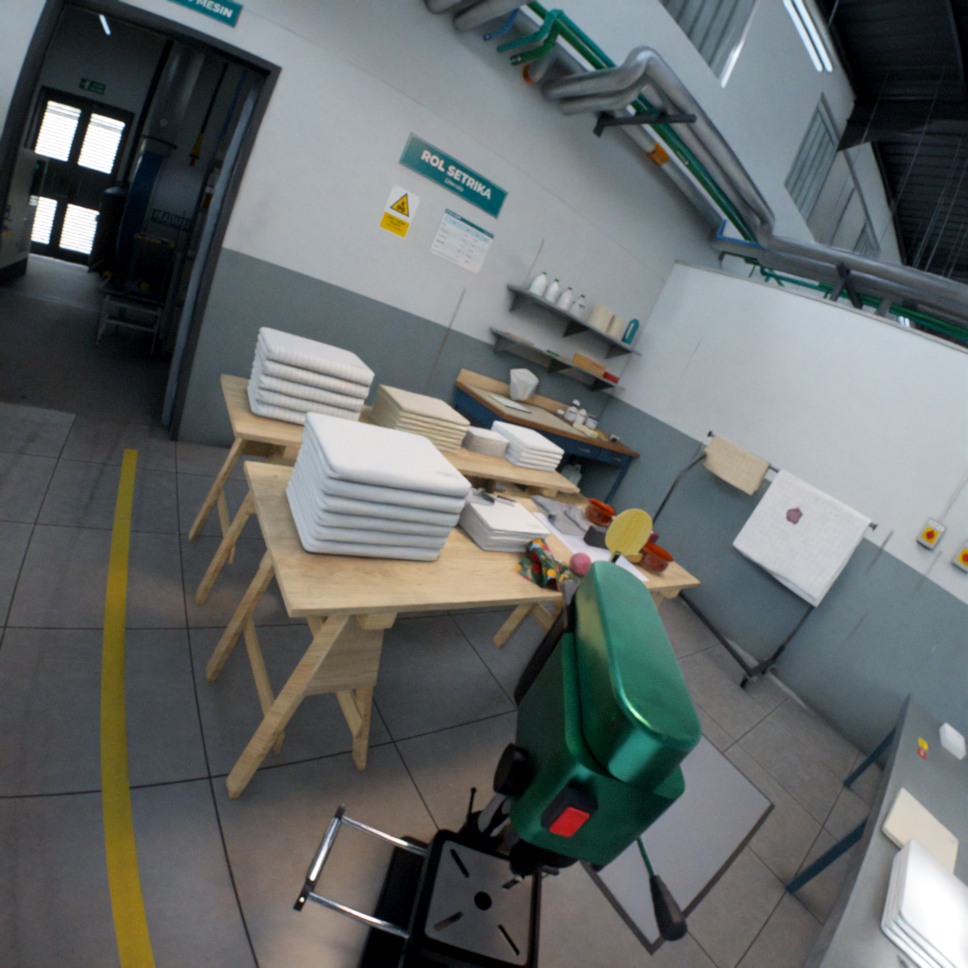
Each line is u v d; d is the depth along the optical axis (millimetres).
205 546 1989
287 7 1816
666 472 4030
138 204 4599
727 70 3305
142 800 991
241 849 1004
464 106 2535
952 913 674
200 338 2486
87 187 5426
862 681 2653
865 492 2796
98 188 5517
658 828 1548
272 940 843
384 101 2313
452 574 1166
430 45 2246
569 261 3526
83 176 5320
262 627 1726
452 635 2176
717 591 3557
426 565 1154
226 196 2249
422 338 3234
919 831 1016
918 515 2518
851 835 1299
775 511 2914
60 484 1870
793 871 1516
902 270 2589
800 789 2025
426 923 733
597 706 629
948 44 2814
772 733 2421
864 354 2846
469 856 892
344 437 1059
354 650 1040
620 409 4475
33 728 986
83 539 1668
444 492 1077
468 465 2034
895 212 5909
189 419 2675
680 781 608
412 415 1887
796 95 3790
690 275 3985
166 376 3533
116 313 4532
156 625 1500
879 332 2766
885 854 929
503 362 3703
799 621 2906
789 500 2852
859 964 612
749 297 3546
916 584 2483
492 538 1340
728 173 2928
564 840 621
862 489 2813
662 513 4020
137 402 2916
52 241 5512
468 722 1728
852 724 2649
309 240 2529
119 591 1544
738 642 3370
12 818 776
